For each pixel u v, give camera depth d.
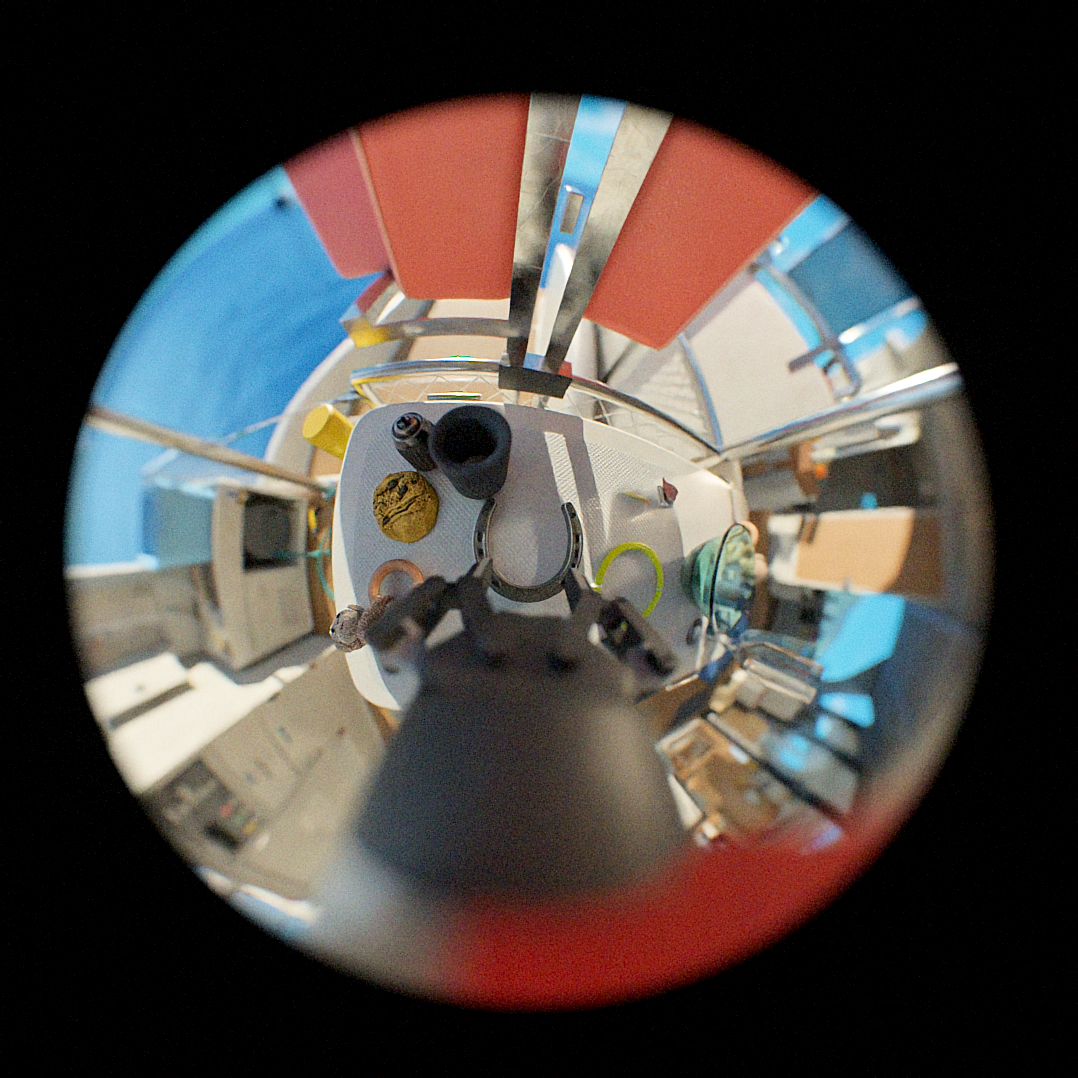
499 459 0.113
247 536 0.290
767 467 1.413
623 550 0.209
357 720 0.594
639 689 0.060
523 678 0.053
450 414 0.104
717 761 1.374
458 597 0.104
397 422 0.103
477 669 0.053
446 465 0.107
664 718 1.155
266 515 0.370
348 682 0.631
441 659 0.054
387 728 0.723
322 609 0.642
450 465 0.107
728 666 1.353
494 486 0.159
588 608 0.086
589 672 0.057
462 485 0.136
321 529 0.628
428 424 0.121
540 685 0.051
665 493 0.215
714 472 0.461
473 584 0.104
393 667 0.057
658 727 1.157
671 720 1.191
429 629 0.087
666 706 1.132
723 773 1.135
